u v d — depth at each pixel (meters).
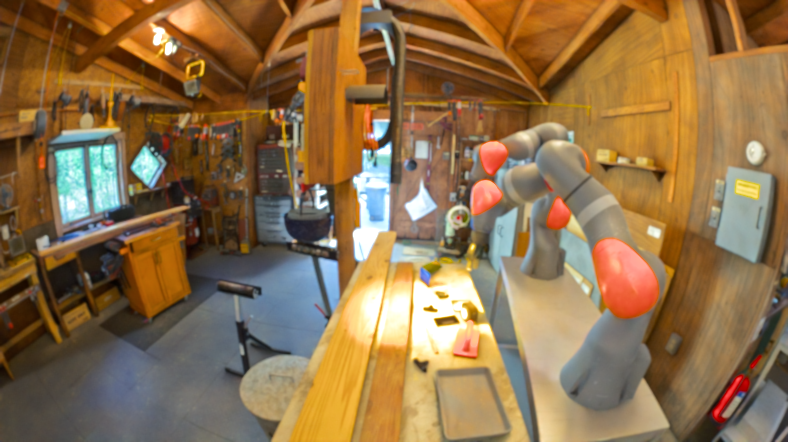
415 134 4.268
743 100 0.561
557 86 2.908
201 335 1.891
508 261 1.644
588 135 2.359
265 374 1.056
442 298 1.200
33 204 0.980
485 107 3.806
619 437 0.425
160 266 1.993
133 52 1.611
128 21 1.096
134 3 1.030
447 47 2.850
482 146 1.188
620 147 1.860
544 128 1.218
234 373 1.559
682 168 1.174
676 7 0.815
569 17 1.670
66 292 1.358
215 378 1.482
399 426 0.545
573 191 0.656
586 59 2.168
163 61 2.105
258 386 0.980
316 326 2.278
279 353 1.875
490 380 0.691
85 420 0.626
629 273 0.480
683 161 1.158
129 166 2.414
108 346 1.350
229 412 1.241
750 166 0.606
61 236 1.392
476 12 1.864
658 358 1.232
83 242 1.281
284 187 3.959
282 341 2.022
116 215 2.042
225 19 1.699
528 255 1.460
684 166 1.153
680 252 1.200
